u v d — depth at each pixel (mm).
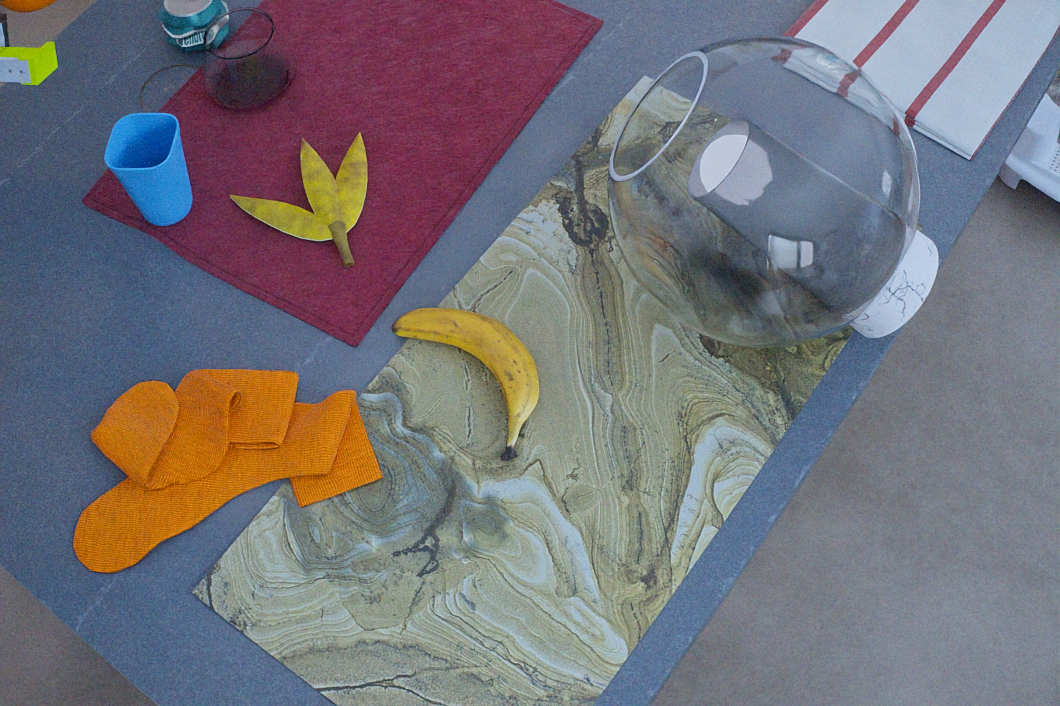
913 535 1972
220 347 1094
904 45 1257
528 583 988
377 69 1244
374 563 996
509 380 1042
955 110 1212
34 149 1208
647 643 966
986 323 2161
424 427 1053
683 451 1042
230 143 1201
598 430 1051
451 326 1068
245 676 952
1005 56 1253
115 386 1076
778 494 1025
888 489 2012
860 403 2087
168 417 1048
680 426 1053
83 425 1057
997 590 1924
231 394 1028
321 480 1026
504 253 1136
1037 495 2002
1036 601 1913
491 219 1157
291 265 1131
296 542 1004
